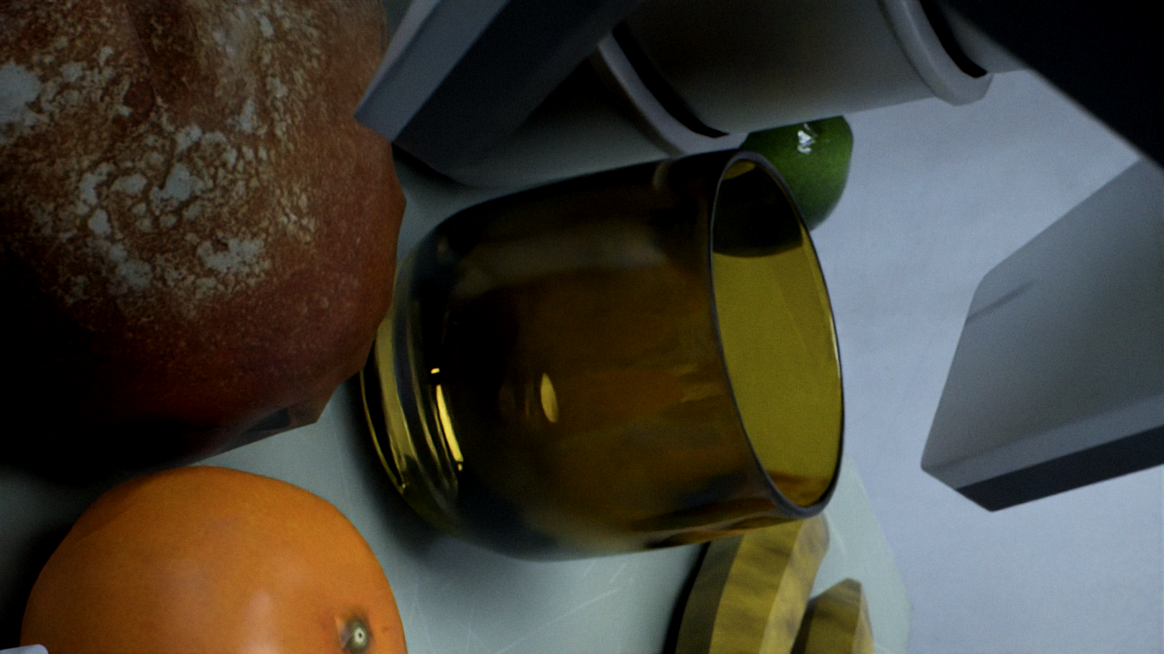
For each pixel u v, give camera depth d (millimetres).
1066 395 132
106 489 301
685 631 502
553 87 117
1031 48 77
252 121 256
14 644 277
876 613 700
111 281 251
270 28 259
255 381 276
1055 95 1102
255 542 264
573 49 110
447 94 119
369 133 276
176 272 256
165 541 261
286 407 296
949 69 379
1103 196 143
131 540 261
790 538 530
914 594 814
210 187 254
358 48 274
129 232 250
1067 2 74
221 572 260
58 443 274
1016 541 819
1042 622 776
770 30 365
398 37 126
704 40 368
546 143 398
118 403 266
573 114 387
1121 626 759
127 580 258
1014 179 1046
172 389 267
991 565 812
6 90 239
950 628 791
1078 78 78
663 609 510
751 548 521
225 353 268
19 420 270
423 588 391
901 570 829
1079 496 828
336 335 285
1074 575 791
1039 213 1012
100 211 247
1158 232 132
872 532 709
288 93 260
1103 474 136
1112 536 801
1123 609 766
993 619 787
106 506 271
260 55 257
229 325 266
